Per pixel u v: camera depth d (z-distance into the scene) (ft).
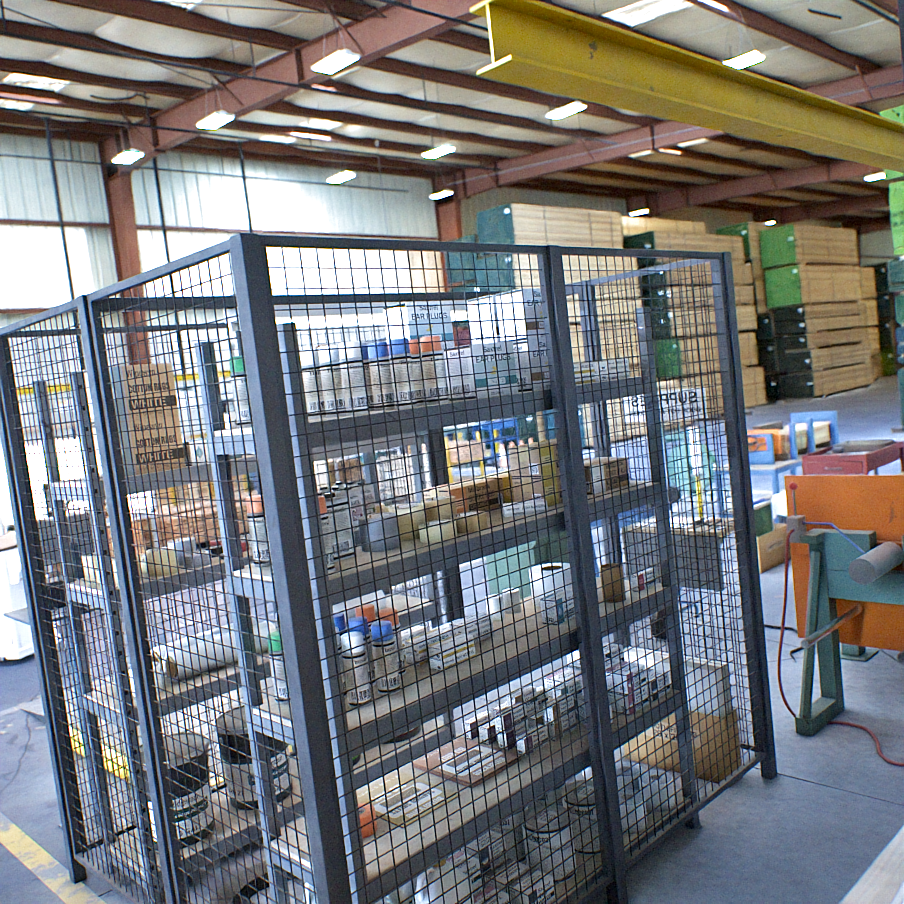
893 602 13.007
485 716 10.282
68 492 10.777
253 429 7.518
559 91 6.589
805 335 87.683
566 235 67.925
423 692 8.103
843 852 10.156
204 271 63.069
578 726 10.155
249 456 11.899
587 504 9.382
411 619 13.676
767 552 23.239
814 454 23.473
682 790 11.078
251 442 7.559
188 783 11.238
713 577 11.228
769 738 12.012
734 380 11.621
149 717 9.031
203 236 63.178
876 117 10.241
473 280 68.197
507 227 63.868
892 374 117.141
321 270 70.281
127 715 9.550
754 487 37.251
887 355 115.550
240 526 38.559
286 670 6.956
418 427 7.956
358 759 13.240
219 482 8.055
